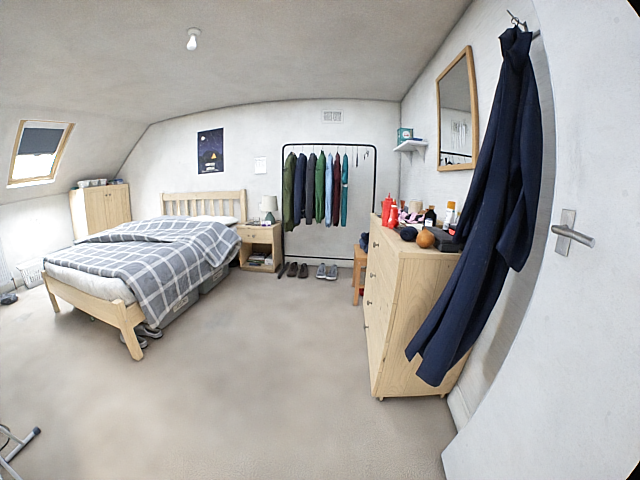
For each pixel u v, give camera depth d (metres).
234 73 1.632
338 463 0.652
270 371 1.191
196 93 1.957
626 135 0.123
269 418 0.875
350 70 1.630
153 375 1.006
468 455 0.449
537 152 0.391
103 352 1.053
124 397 0.794
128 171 2.968
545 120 0.420
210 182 2.823
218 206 2.890
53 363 0.774
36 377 0.603
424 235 0.788
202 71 1.497
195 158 2.767
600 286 0.205
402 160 2.368
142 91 1.594
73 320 1.256
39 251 1.792
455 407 0.804
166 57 1.145
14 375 0.497
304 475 0.599
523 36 0.331
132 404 0.771
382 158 2.473
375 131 2.405
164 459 0.552
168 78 1.483
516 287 0.604
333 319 1.746
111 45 0.772
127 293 1.085
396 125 2.350
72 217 2.303
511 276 0.640
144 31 0.778
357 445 0.734
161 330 1.429
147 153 2.844
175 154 2.789
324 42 1.210
